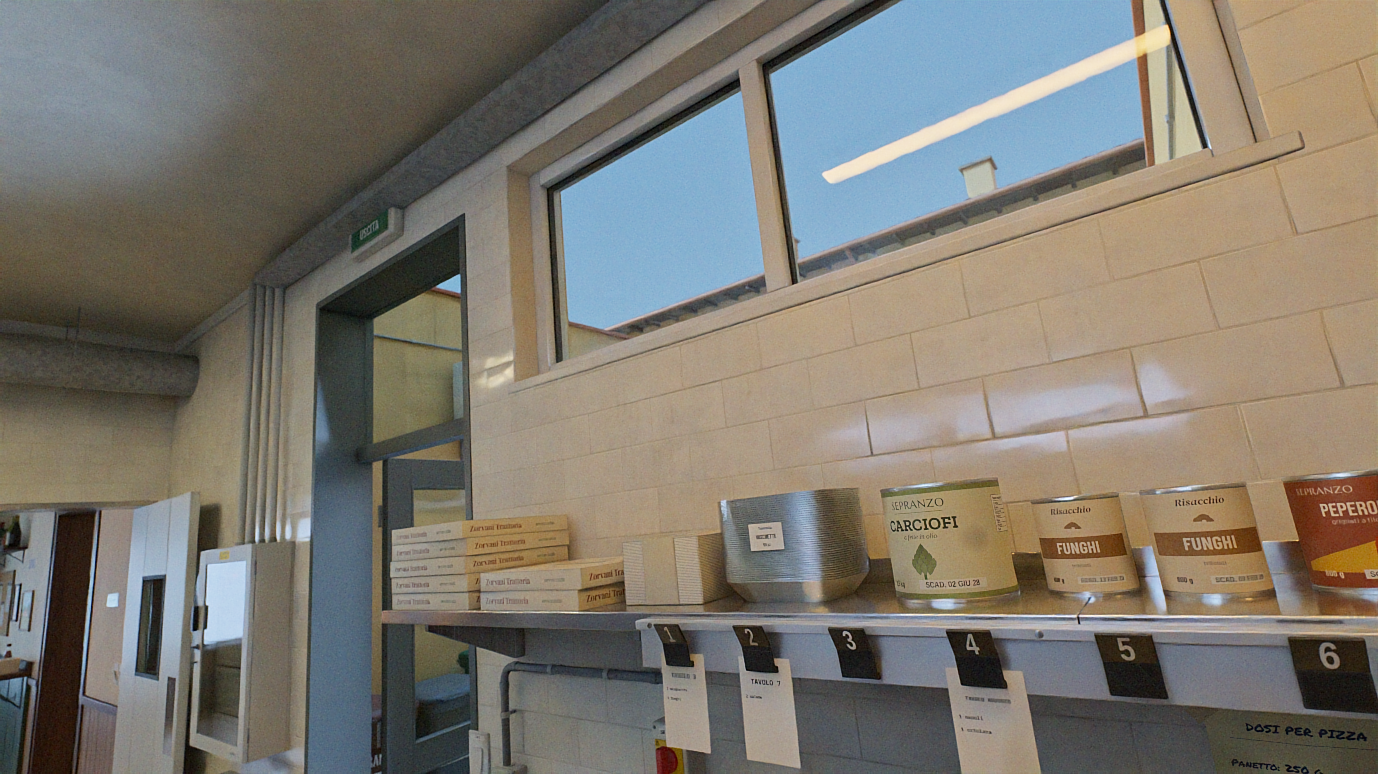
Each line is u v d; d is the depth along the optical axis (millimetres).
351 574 2507
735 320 1349
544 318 1870
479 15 1627
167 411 3640
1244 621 585
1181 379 886
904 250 1233
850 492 996
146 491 3495
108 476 3383
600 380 1581
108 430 3420
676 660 935
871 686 1099
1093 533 766
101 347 3184
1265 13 873
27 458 3157
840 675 798
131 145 1990
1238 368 851
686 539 1066
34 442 3188
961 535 816
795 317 1267
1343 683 526
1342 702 527
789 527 956
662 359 1466
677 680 945
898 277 1147
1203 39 982
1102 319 951
